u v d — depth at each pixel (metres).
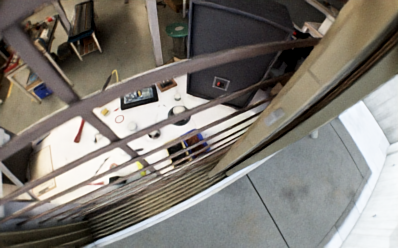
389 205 1.190
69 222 0.397
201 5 0.471
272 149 0.291
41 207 0.322
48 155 0.722
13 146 0.072
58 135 0.792
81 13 2.057
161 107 0.970
